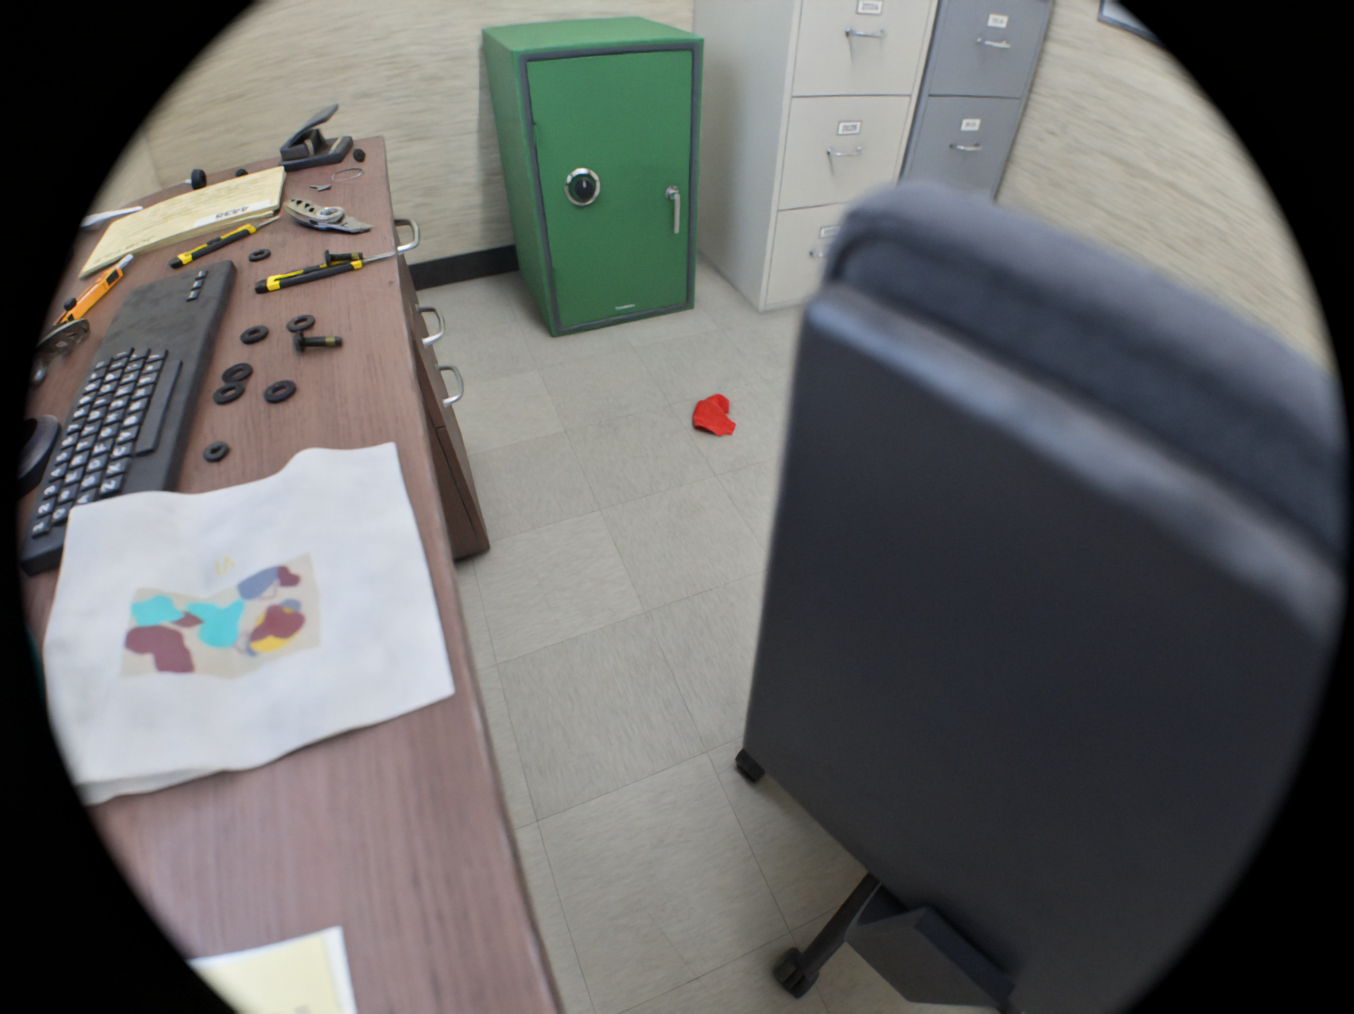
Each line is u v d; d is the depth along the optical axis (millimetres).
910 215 140
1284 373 97
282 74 1411
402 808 257
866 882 781
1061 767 169
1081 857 186
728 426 1569
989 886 257
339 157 856
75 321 512
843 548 192
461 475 1078
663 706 1054
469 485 1160
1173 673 119
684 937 813
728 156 1835
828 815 385
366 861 240
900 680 213
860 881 866
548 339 1837
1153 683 125
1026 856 215
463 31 1538
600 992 762
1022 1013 730
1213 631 106
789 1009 751
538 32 1426
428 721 285
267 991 198
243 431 427
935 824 263
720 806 942
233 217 701
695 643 1140
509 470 1445
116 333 500
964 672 180
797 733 334
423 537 363
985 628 161
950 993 343
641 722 1033
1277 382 98
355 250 637
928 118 1671
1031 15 1511
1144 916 174
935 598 171
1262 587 94
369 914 226
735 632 1158
